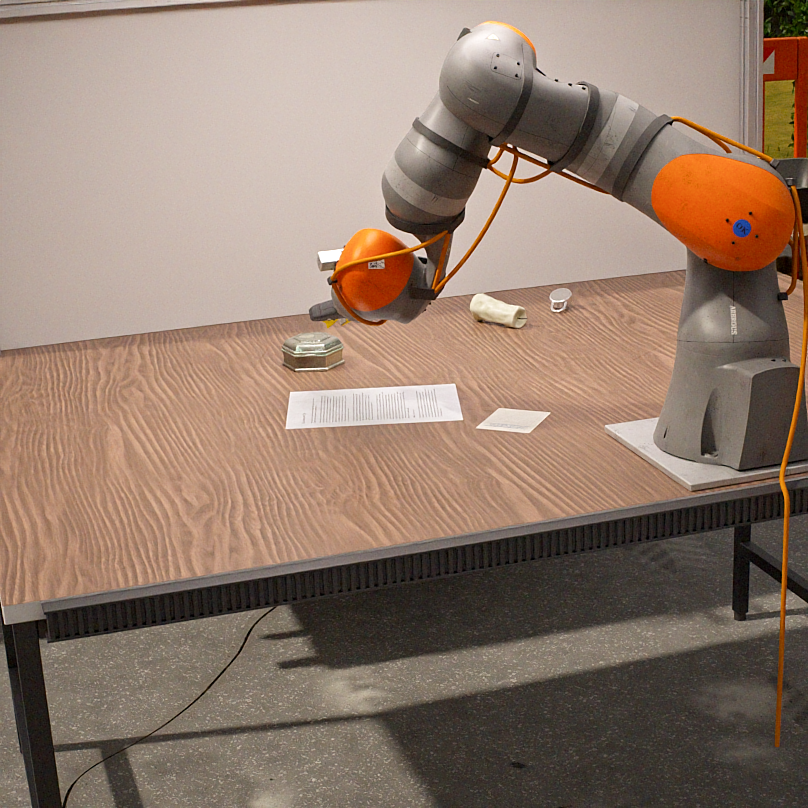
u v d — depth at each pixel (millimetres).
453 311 3325
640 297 3376
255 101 3206
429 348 3052
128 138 3145
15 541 2173
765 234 2200
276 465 2436
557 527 2152
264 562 2070
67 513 2271
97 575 2048
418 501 2262
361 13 3226
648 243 3568
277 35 3184
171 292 3256
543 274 3507
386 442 2521
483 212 3425
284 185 3271
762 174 2234
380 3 3232
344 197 3318
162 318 3265
